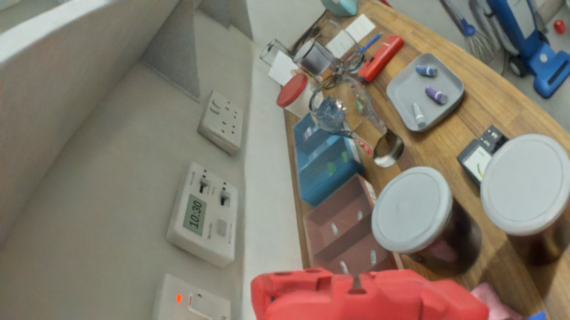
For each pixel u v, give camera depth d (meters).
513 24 1.067
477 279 0.290
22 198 0.215
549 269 0.223
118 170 0.379
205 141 0.577
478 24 1.302
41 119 0.181
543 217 0.168
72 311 0.215
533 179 0.190
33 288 0.195
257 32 1.293
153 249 0.345
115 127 0.422
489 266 0.287
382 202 0.311
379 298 0.073
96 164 0.355
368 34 0.821
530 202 0.184
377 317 0.073
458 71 0.483
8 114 0.114
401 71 0.581
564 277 0.203
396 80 0.589
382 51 0.668
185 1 0.531
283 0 1.221
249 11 1.236
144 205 0.378
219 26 1.121
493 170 0.226
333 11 1.080
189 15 0.548
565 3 1.167
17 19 0.349
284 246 0.539
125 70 0.490
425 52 0.584
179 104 0.592
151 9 0.342
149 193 0.398
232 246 0.406
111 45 0.273
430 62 0.548
